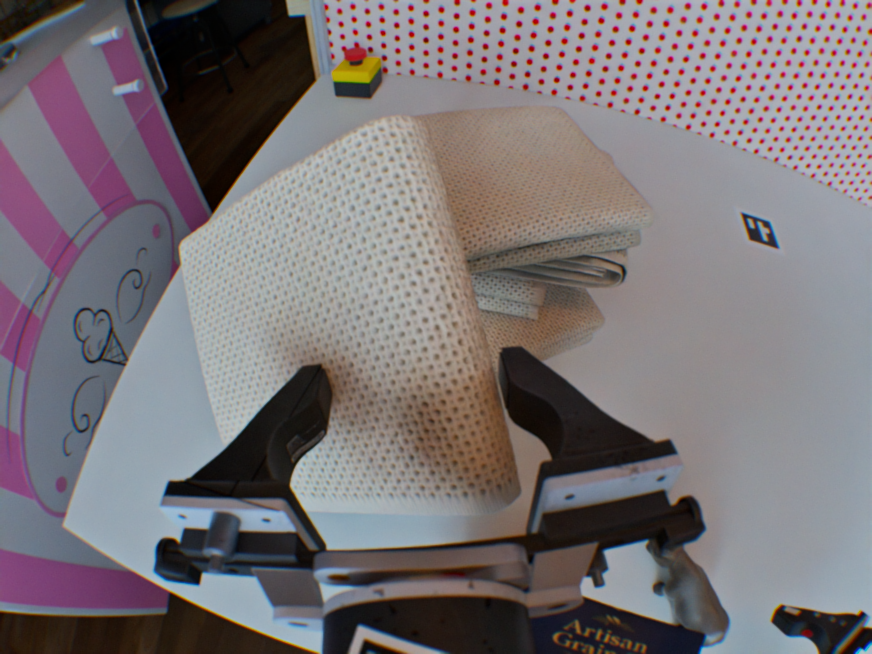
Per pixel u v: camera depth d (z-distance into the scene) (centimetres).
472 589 8.9
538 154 33.1
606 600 32.2
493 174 31.3
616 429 13.5
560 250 31.7
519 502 37.2
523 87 72.1
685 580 28.3
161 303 47.6
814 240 56.3
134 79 63.4
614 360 44.6
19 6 94.6
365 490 18.9
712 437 39.9
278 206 18.6
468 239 27.9
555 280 37.5
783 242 55.3
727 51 53.5
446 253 16.4
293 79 209.9
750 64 53.6
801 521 34.2
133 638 78.8
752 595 30.8
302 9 70.0
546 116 36.6
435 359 16.2
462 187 30.2
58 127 47.6
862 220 61.2
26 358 47.1
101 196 62.0
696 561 33.4
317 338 18.8
